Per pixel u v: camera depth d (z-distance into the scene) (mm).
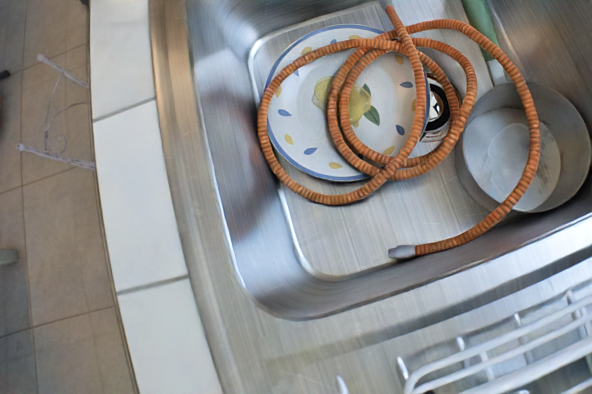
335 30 526
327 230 465
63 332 1056
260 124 471
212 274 283
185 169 309
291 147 478
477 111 482
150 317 273
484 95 438
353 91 511
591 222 296
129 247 290
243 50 519
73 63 1367
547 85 485
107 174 309
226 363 261
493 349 272
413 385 243
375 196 478
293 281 383
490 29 445
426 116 488
